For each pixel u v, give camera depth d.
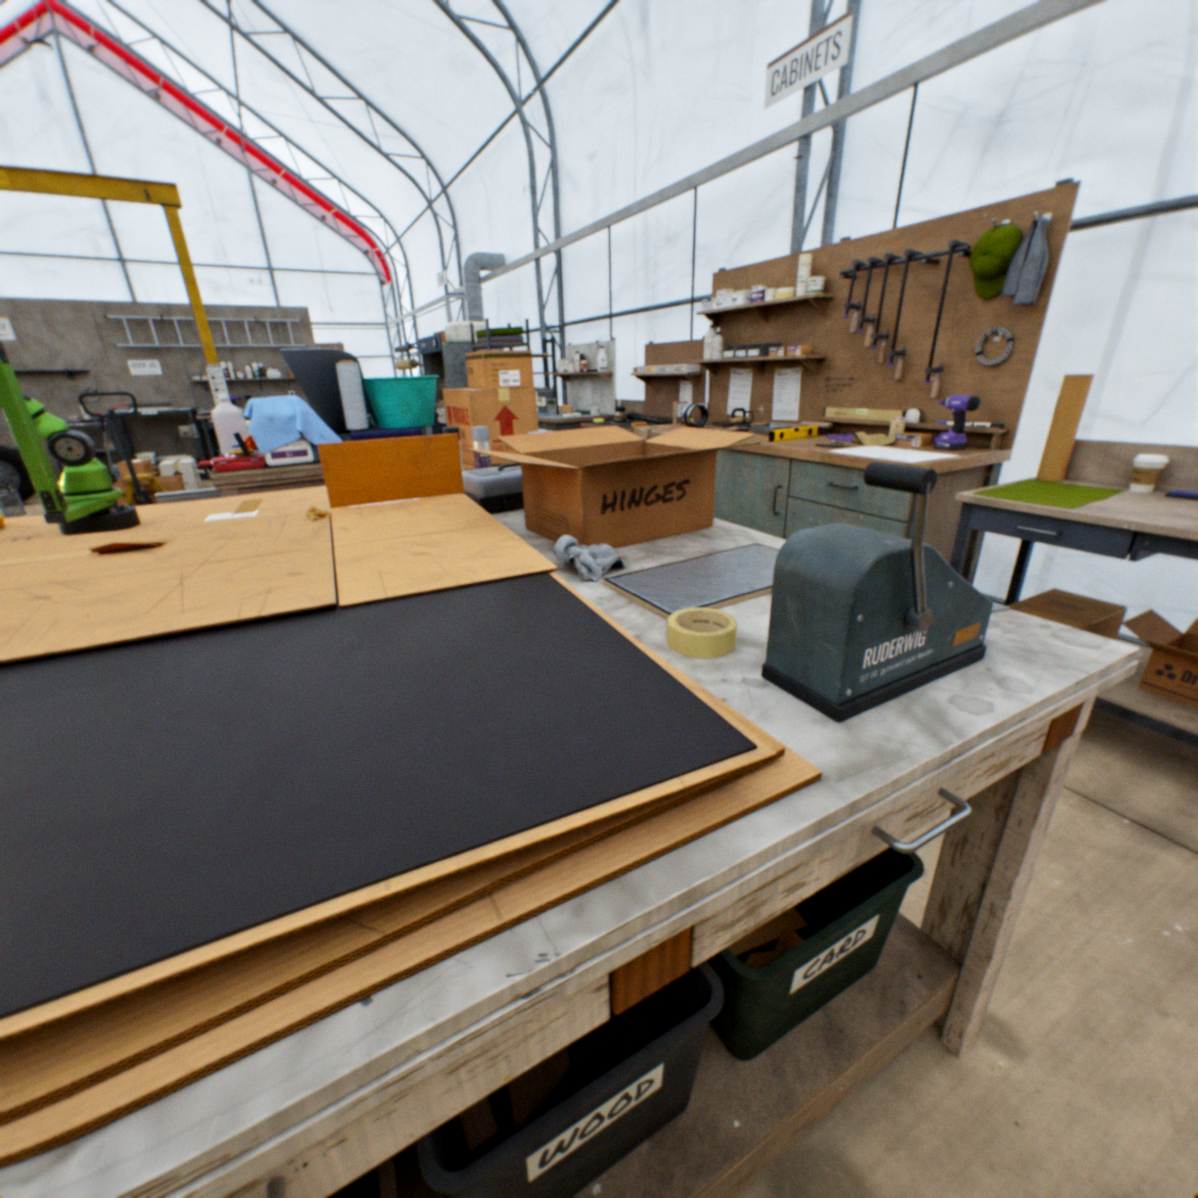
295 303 12.852
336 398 2.982
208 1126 0.321
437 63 6.585
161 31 9.190
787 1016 0.938
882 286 2.697
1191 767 1.870
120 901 0.380
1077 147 2.385
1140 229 2.265
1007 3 2.489
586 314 6.085
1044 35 2.401
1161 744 1.983
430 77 6.874
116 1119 0.324
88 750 0.538
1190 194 2.131
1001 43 2.281
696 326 4.614
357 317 13.515
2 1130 0.310
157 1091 0.330
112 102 10.618
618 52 4.731
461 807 0.453
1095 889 1.453
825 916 1.173
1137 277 2.299
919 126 2.880
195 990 0.369
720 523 1.517
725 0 3.747
